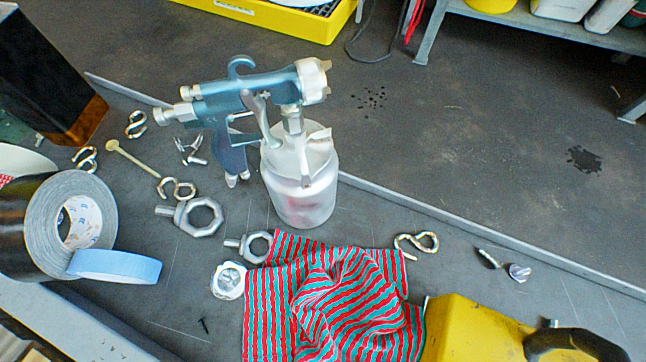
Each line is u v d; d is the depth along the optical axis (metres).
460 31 1.669
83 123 0.481
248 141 0.264
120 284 0.373
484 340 0.265
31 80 0.394
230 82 0.203
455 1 1.435
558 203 1.101
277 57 1.560
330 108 1.364
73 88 0.457
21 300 0.318
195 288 0.370
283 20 1.587
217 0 1.674
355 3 1.749
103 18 1.762
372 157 1.217
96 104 0.503
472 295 0.363
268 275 0.352
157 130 0.506
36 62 0.398
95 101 0.501
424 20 1.728
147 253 0.394
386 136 1.275
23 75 0.383
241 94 0.210
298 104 0.242
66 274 0.319
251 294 0.355
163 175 0.458
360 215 0.420
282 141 0.285
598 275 0.353
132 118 0.514
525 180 1.154
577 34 1.289
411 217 0.418
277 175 0.285
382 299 0.313
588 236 1.033
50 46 0.415
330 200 0.359
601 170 1.176
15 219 0.277
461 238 0.402
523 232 1.043
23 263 0.283
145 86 1.450
